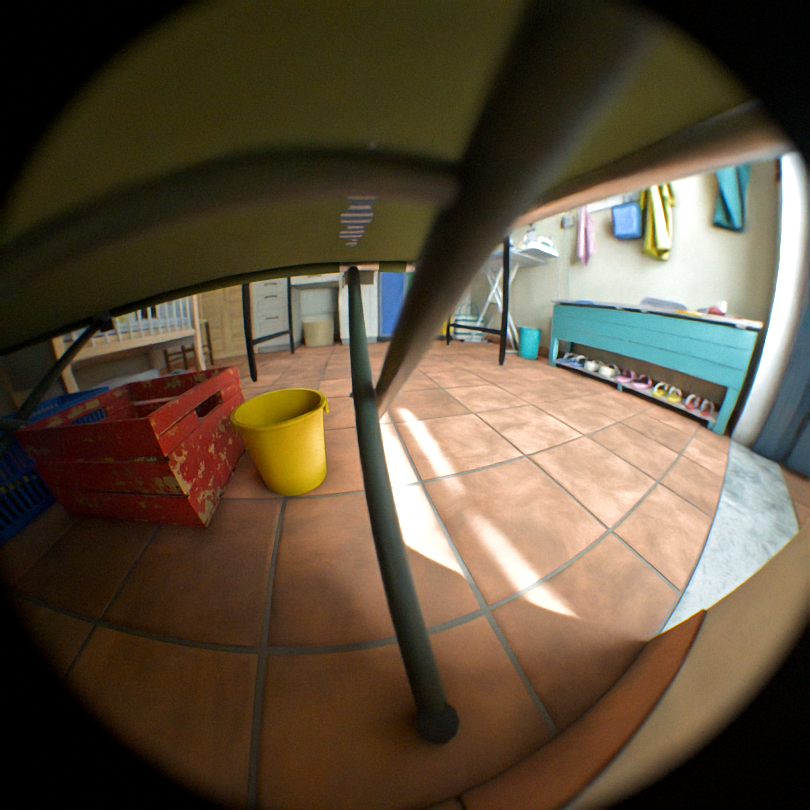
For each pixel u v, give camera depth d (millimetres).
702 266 463
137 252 94
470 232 54
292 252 248
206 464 277
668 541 178
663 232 538
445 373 1132
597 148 57
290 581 196
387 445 516
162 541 178
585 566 197
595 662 88
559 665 98
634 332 783
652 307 647
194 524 223
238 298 1723
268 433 279
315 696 82
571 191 103
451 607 182
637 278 841
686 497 238
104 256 70
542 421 622
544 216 147
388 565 147
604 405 738
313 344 2130
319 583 202
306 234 190
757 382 266
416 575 225
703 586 95
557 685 81
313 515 308
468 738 55
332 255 313
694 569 122
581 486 347
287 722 56
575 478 372
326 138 66
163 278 180
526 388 925
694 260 492
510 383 990
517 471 415
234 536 235
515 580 204
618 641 96
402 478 408
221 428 348
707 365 449
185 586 138
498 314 2345
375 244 265
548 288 1591
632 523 235
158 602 104
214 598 141
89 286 92
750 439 288
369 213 164
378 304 2257
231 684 69
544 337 1750
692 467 307
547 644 121
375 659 125
